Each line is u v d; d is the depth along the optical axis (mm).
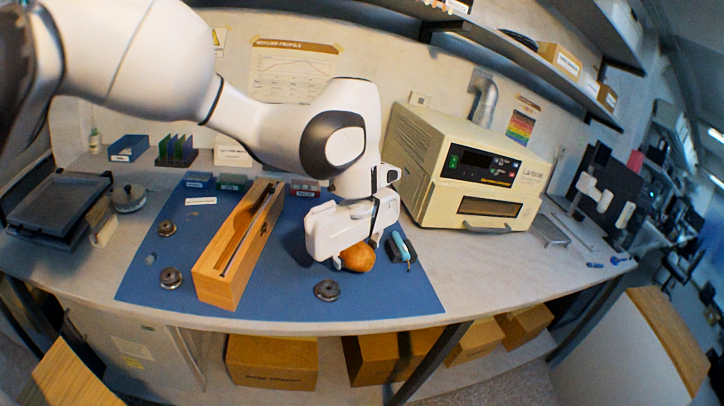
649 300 864
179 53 150
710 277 2548
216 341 999
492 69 1056
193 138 847
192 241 492
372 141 403
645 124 1334
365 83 363
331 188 430
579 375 1047
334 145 326
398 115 908
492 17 924
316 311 444
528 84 1129
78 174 458
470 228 733
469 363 1207
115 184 533
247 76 797
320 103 333
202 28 166
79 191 430
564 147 1269
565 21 967
